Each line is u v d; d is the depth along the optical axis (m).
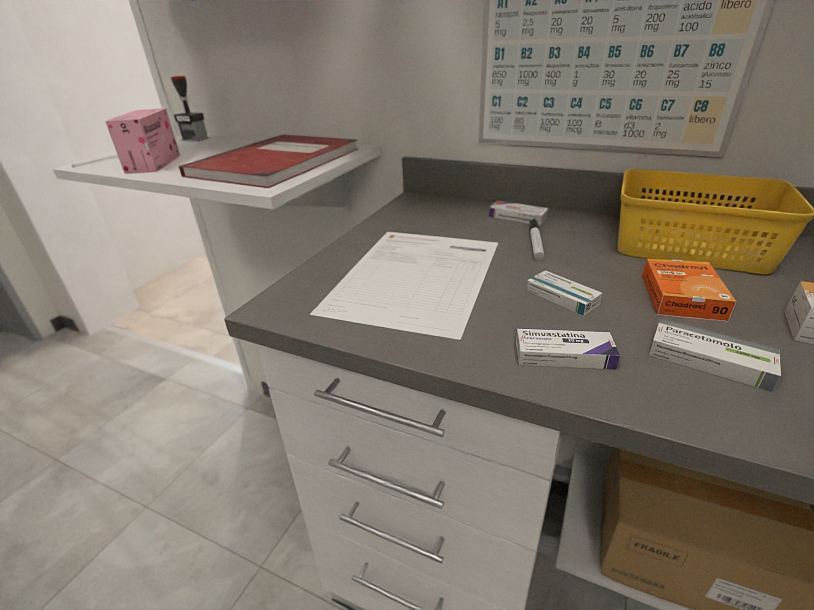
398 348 0.532
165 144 0.936
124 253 2.451
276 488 1.401
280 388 0.701
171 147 0.964
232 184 0.795
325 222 1.208
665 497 0.875
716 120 0.742
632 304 0.597
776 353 0.466
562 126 0.843
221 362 1.953
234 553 1.231
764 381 0.448
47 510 1.363
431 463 0.635
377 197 1.100
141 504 1.370
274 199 0.735
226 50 1.072
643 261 0.702
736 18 0.671
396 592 0.894
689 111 0.751
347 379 0.619
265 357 0.676
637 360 0.498
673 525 0.826
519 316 0.581
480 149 0.936
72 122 2.100
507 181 0.927
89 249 2.090
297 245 1.295
